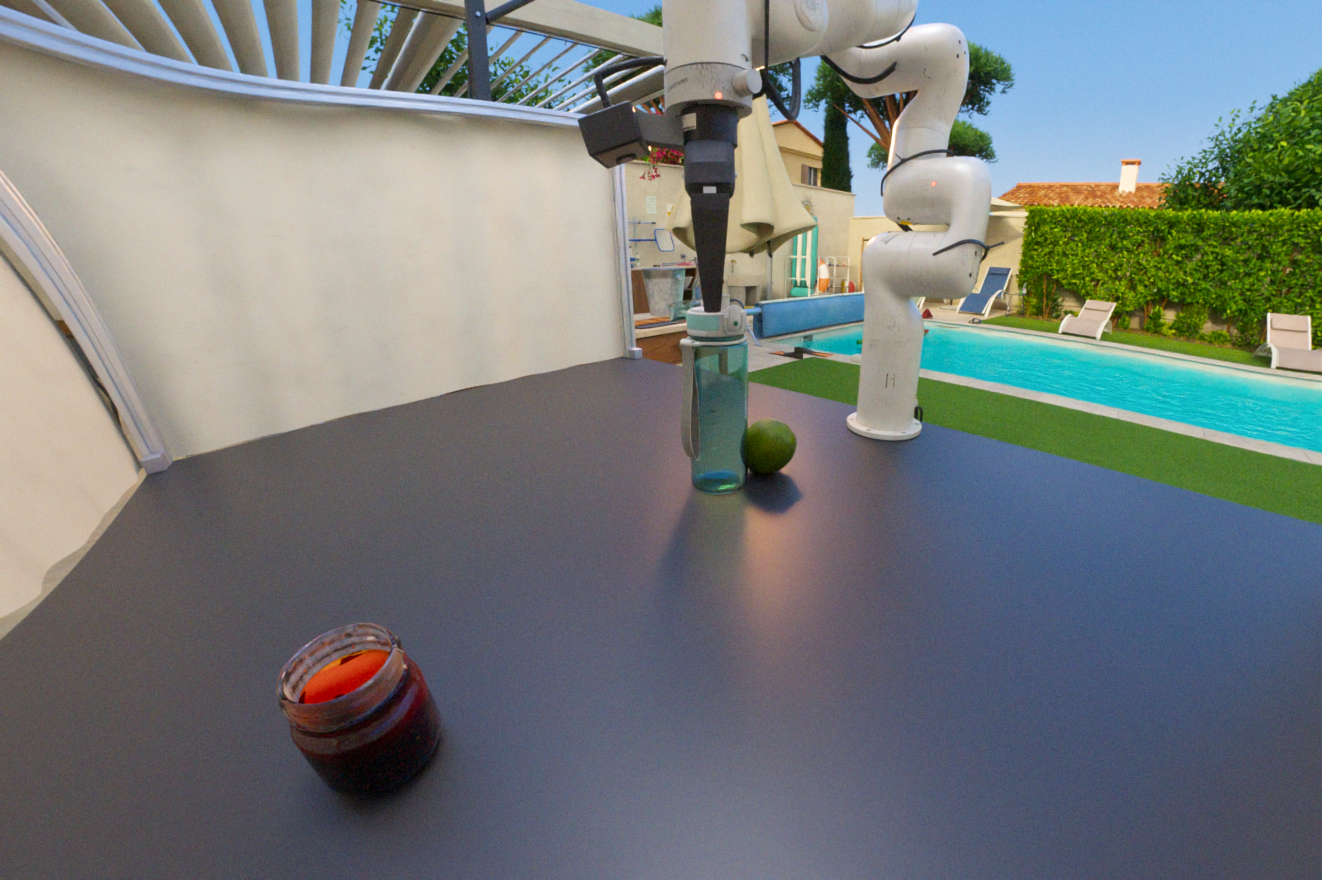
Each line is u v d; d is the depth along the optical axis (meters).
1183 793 0.217
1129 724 0.262
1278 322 5.494
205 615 0.354
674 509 0.550
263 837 0.204
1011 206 8.455
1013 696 0.296
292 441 0.770
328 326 0.842
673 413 0.876
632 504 0.562
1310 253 5.785
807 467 0.652
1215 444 2.689
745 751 0.272
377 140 0.802
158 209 0.611
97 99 0.551
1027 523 0.502
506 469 0.656
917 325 0.692
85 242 0.572
